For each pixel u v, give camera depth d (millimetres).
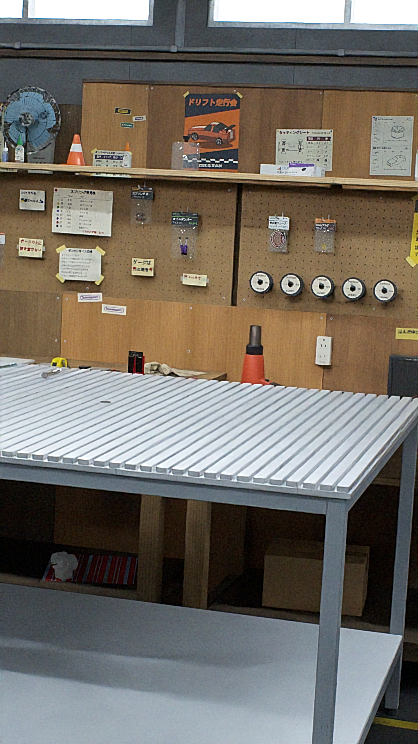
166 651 3480
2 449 2693
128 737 2926
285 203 4400
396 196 4302
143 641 3548
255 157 7154
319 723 2576
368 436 3030
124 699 3141
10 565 4434
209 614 3801
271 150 7127
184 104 7224
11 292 4695
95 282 4582
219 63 7297
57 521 4751
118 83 7308
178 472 2580
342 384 4420
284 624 3746
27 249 4634
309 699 3199
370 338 4378
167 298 4546
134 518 4672
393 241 4321
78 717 3021
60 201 4581
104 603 3853
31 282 4671
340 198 4350
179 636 3601
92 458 2642
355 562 4074
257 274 4401
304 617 4044
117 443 2800
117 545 4700
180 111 7234
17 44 7527
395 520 4426
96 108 7358
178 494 2596
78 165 4485
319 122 7042
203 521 3984
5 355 4676
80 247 4608
